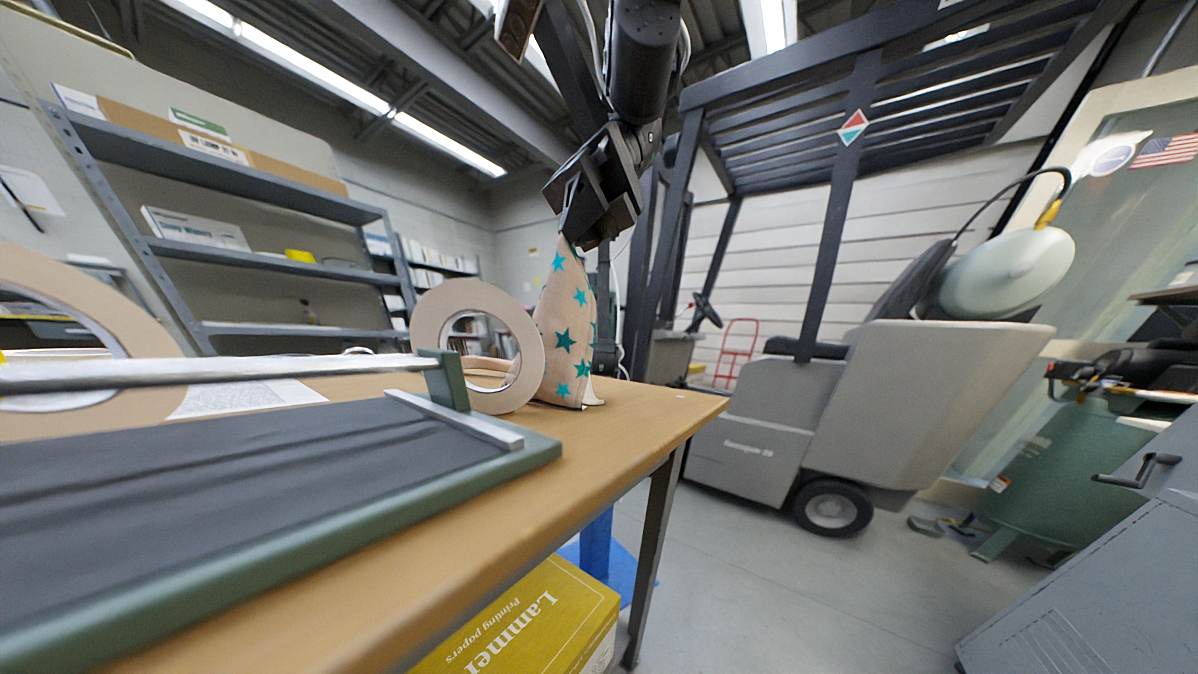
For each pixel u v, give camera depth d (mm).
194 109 1189
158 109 1131
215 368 135
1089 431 1131
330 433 178
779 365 1361
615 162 253
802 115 1204
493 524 134
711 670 888
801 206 2689
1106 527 1166
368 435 179
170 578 79
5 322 2208
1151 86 1092
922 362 1046
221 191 1268
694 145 1199
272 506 108
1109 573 644
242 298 1439
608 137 239
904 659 954
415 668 450
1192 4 1424
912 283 1147
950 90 1046
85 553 83
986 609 1161
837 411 1253
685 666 895
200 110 1200
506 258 5155
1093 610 646
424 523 132
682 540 1447
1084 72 1717
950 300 1101
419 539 122
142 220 1176
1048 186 1285
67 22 2105
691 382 3227
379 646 85
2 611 67
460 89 2204
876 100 1084
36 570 77
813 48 920
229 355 1463
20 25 920
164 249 1077
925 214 2290
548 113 3103
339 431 182
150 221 1084
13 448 138
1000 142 1956
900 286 1173
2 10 896
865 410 1195
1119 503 1117
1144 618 567
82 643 67
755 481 1588
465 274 4683
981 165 2071
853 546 1480
